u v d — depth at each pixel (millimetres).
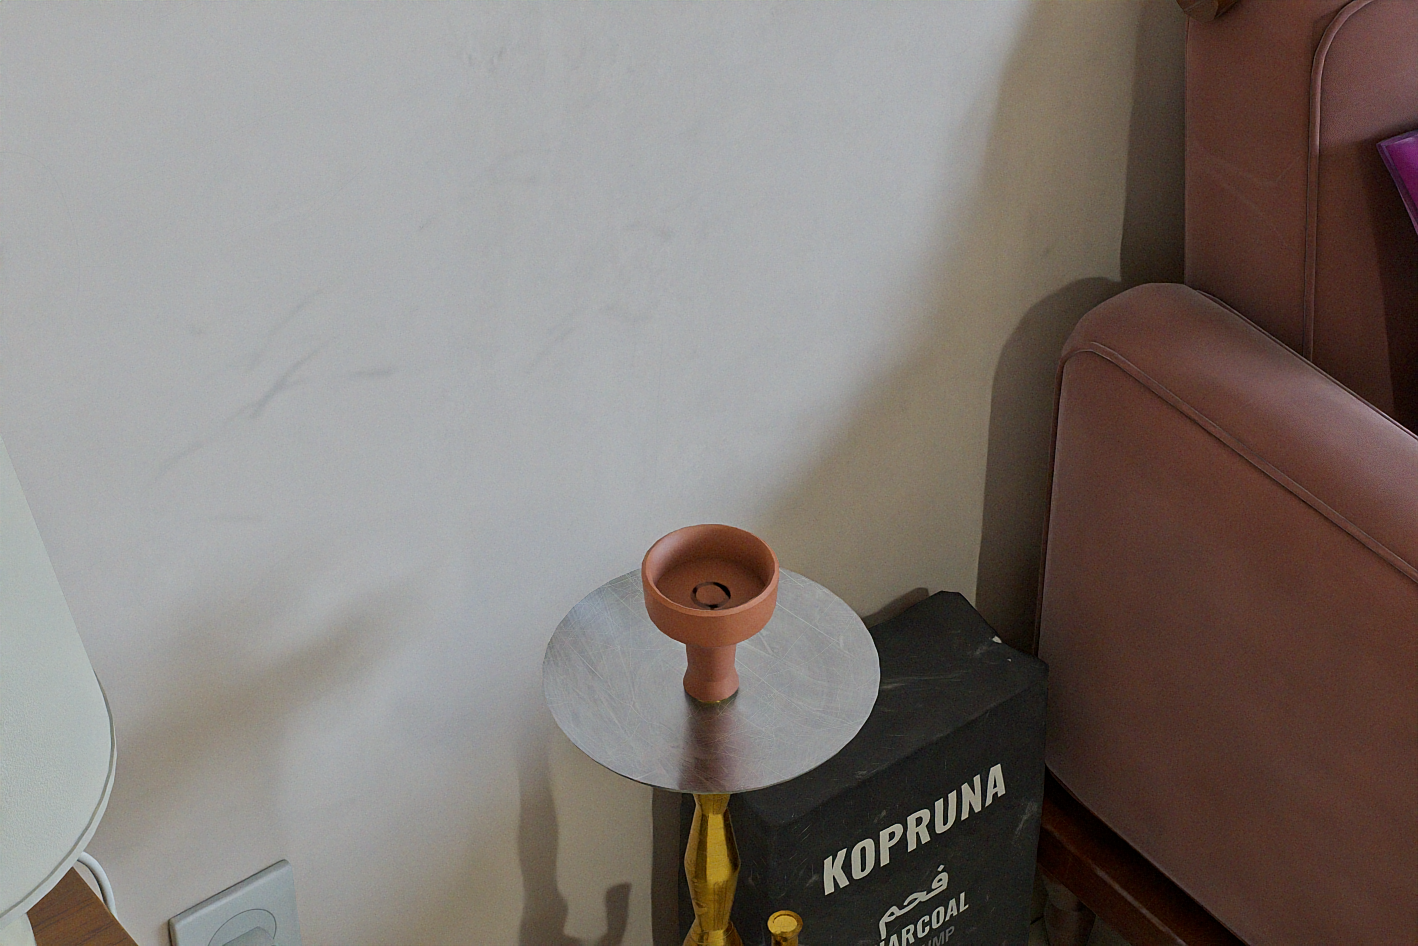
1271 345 2063
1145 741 2186
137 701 1858
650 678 1851
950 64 2007
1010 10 2015
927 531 2254
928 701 2161
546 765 2127
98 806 1473
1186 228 2130
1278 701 2040
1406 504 1942
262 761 1952
